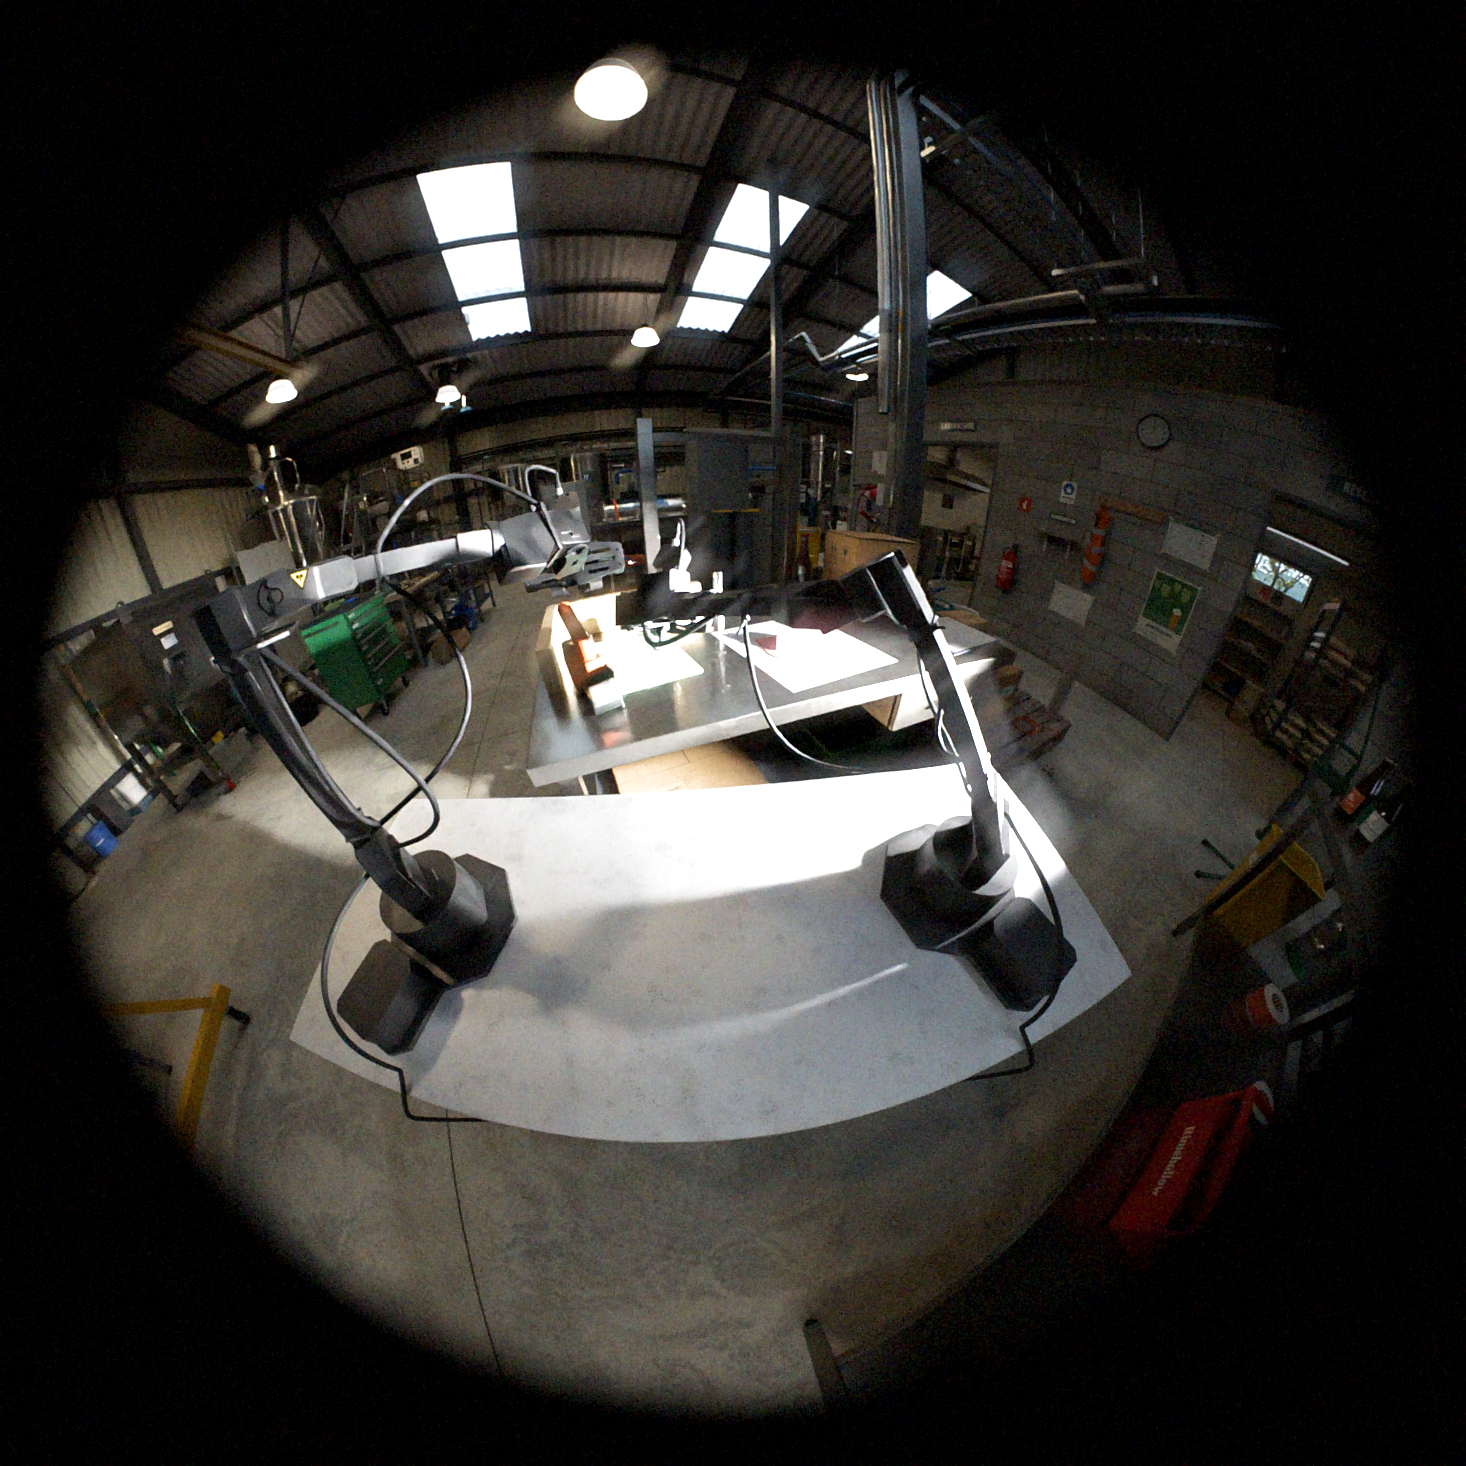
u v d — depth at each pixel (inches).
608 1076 9.61
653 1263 10.44
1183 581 52.23
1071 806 53.24
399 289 57.44
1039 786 58.54
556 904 15.83
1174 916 29.42
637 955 14.04
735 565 158.53
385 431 168.13
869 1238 11.64
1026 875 15.87
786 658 30.85
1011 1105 19.24
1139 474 52.21
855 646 33.47
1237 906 19.71
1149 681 71.94
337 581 6.27
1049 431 73.13
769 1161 19.45
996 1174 13.68
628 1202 15.43
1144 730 73.59
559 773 20.72
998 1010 10.51
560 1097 8.62
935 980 12.31
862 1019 11.43
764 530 159.77
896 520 47.99
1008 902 14.46
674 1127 8.19
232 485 73.61
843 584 10.19
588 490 257.30
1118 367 85.52
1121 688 82.77
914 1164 17.09
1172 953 25.09
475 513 262.53
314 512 104.10
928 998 11.71
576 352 174.37
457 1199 11.46
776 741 56.38
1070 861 43.60
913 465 42.72
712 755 49.98
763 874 17.63
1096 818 49.82
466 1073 8.49
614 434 272.53
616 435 268.06
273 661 4.81
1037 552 100.10
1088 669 94.17
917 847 18.01
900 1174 16.55
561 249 77.49
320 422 111.43
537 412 227.95
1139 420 42.60
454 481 232.27
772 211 56.98
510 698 88.41
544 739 22.00
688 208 65.55
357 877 40.81
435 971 11.57
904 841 18.42
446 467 223.73
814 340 192.86
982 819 11.86
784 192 55.39
